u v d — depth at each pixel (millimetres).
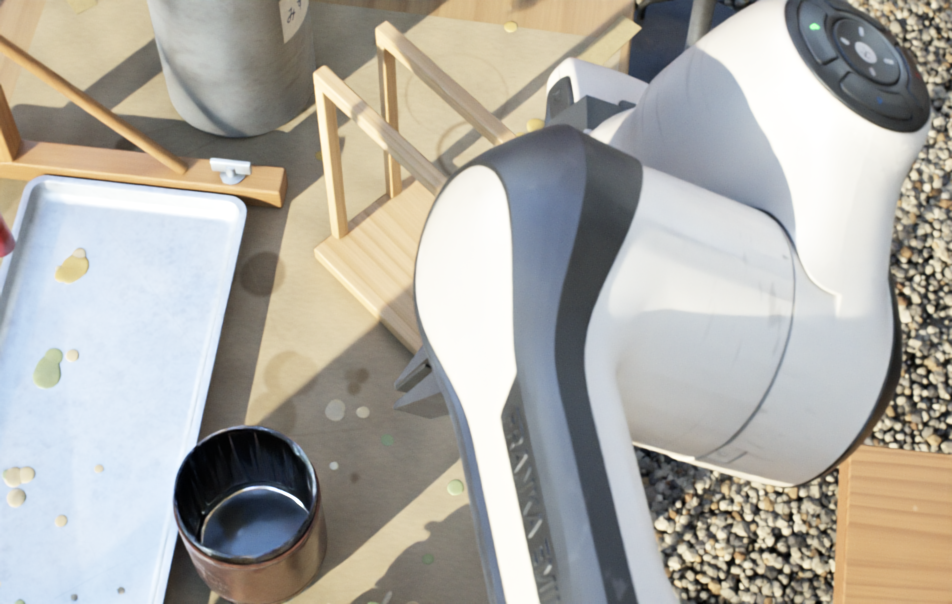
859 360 613
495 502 557
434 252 600
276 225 1198
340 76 1258
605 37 1275
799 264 613
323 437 1122
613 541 519
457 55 1267
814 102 613
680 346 585
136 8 1288
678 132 658
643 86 794
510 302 567
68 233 1193
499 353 566
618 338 567
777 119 624
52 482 1105
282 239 1193
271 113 1214
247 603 1050
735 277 594
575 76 771
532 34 1276
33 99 1249
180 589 1072
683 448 621
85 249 1187
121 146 1229
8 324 1158
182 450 1115
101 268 1180
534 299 560
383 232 1181
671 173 664
